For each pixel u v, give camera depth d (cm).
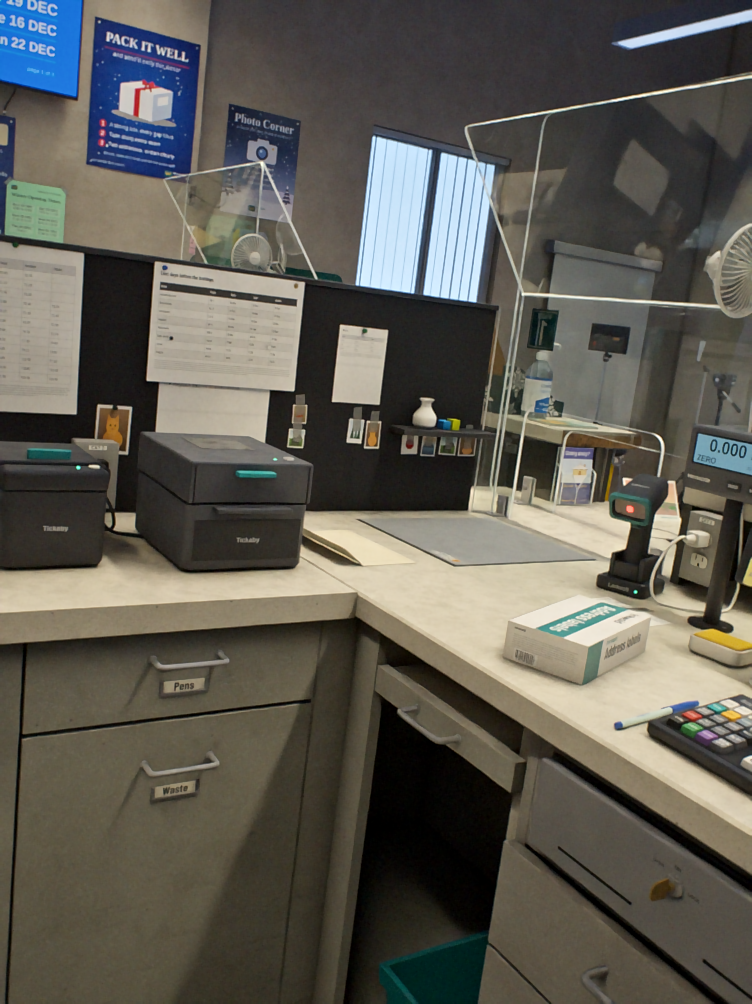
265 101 539.9
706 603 143.0
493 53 610.6
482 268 655.9
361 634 142.4
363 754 141.8
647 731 99.7
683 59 695.2
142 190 502.0
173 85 497.8
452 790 223.0
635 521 152.5
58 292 155.3
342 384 186.9
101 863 129.5
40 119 468.7
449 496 207.3
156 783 131.2
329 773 146.6
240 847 141.0
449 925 193.3
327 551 160.2
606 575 158.2
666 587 164.2
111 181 492.8
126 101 487.6
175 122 502.6
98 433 164.0
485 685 113.6
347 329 184.8
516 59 620.6
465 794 218.7
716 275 137.4
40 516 128.6
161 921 136.7
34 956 127.4
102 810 127.8
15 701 118.2
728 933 85.4
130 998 136.9
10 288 151.4
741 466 136.2
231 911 142.8
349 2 552.6
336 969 148.6
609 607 128.5
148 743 129.1
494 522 200.9
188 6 493.1
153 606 122.6
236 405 176.2
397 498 200.2
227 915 142.6
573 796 102.3
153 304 163.7
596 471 241.5
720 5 497.4
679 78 697.3
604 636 115.4
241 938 144.9
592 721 101.9
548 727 104.2
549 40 630.7
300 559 153.0
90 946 131.5
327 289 180.7
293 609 133.8
